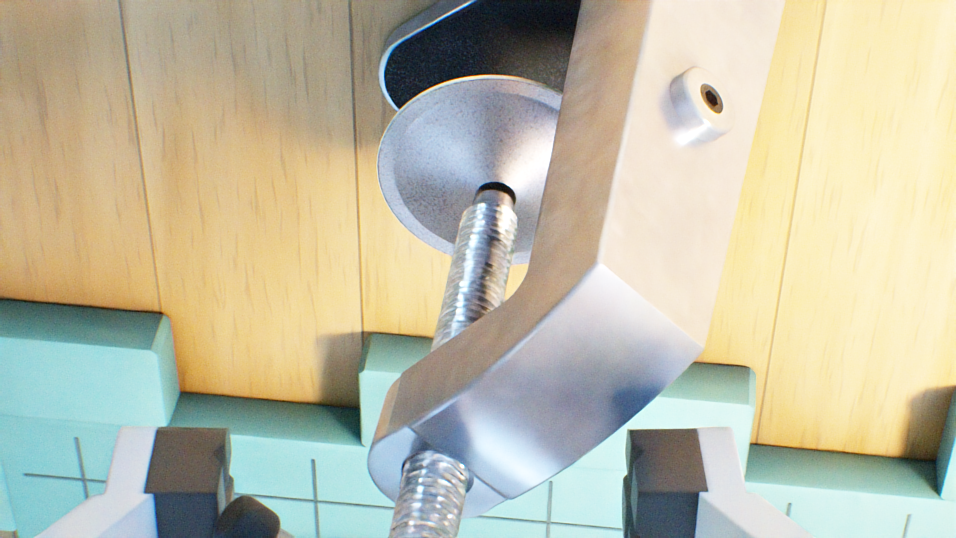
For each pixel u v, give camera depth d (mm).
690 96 280
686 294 266
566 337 259
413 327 396
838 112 352
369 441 402
